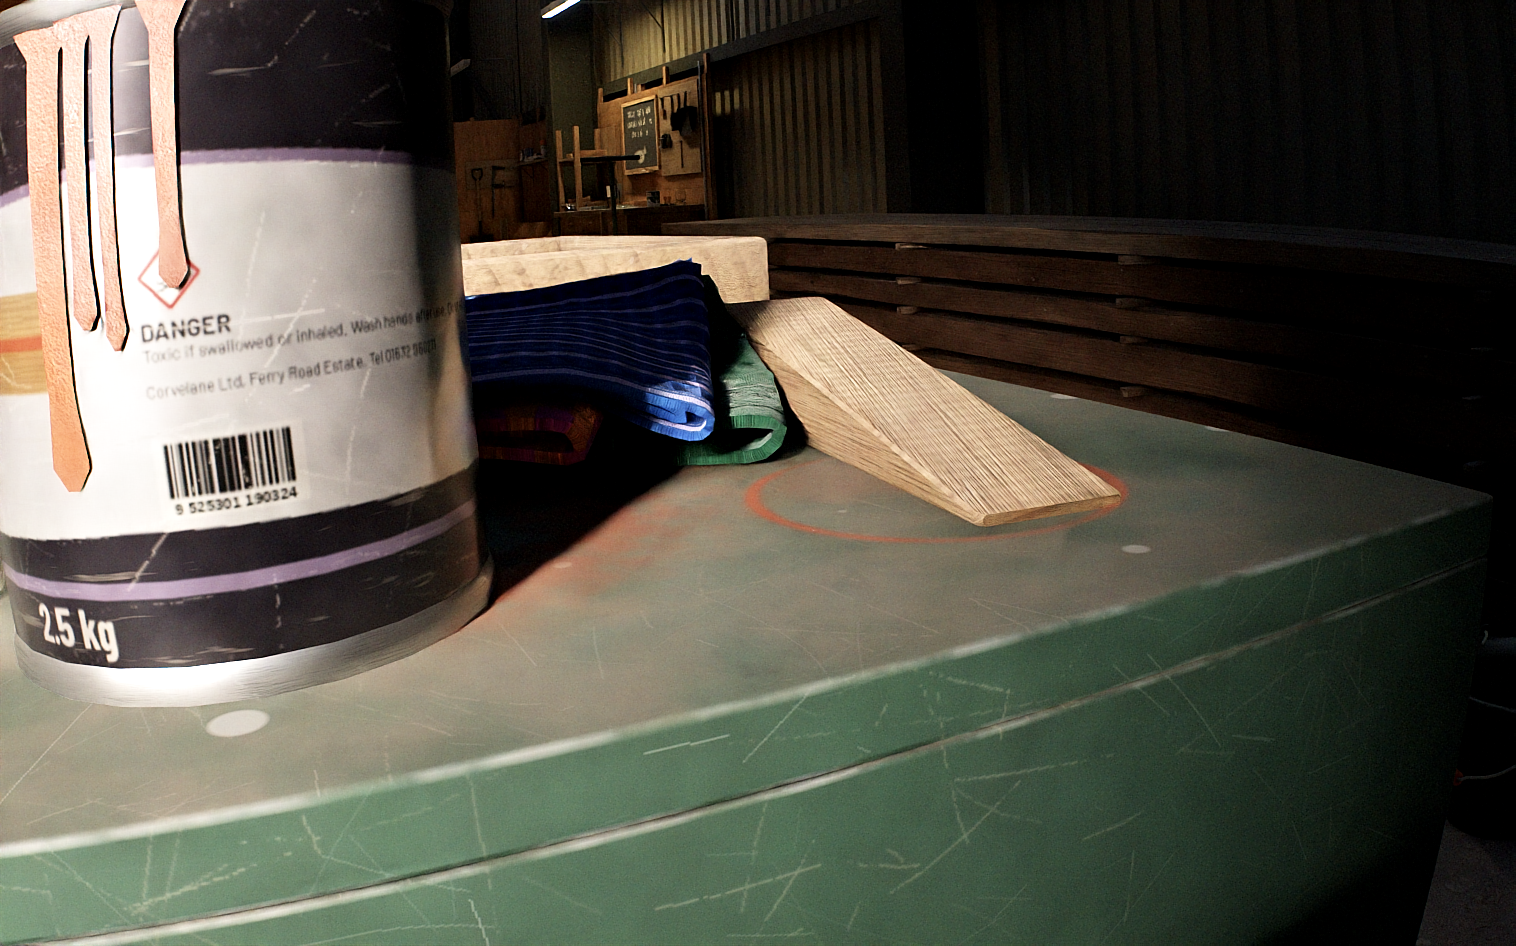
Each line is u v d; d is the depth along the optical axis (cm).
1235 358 237.4
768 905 21.0
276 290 19.6
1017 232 292.7
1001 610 23.5
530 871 18.7
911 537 28.8
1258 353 228.1
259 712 19.9
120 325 18.6
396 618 22.3
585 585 26.3
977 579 25.5
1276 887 28.1
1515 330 171.4
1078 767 23.7
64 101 17.5
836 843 21.3
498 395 34.4
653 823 19.7
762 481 34.7
